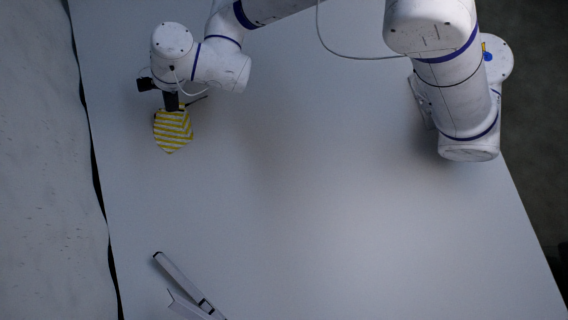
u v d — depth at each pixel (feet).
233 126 4.554
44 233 3.072
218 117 4.578
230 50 3.432
